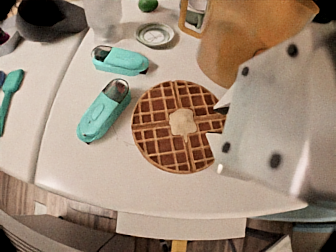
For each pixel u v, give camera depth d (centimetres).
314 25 58.2
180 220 27.7
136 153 30.0
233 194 28.6
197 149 29.5
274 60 6.4
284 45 5.7
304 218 50.4
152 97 32.8
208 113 32.0
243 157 7.0
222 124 32.0
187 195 28.0
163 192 27.9
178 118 29.2
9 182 94.8
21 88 32.8
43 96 32.4
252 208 27.7
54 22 40.6
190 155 29.4
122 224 26.6
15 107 30.7
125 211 26.7
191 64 38.4
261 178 5.4
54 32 34.7
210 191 28.5
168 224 27.3
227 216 27.3
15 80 31.1
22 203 91.2
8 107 30.5
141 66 34.4
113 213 100.8
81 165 28.2
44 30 31.1
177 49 39.9
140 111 30.9
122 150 30.0
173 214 26.8
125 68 33.6
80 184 26.9
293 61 5.1
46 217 70.9
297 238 90.4
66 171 27.4
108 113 28.4
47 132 29.6
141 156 29.9
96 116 28.0
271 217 75.5
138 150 30.2
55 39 39.6
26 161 26.8
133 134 29.3
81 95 33.2
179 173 27.8
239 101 8.9
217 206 27.6
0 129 26.9
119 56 33.0
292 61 5.2
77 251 42.0
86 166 28.2
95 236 68.8
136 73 35.2
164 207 27.0
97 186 27.2
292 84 5.0
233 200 28.1
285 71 5.5
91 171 28.0
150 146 29.4
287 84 5.3
